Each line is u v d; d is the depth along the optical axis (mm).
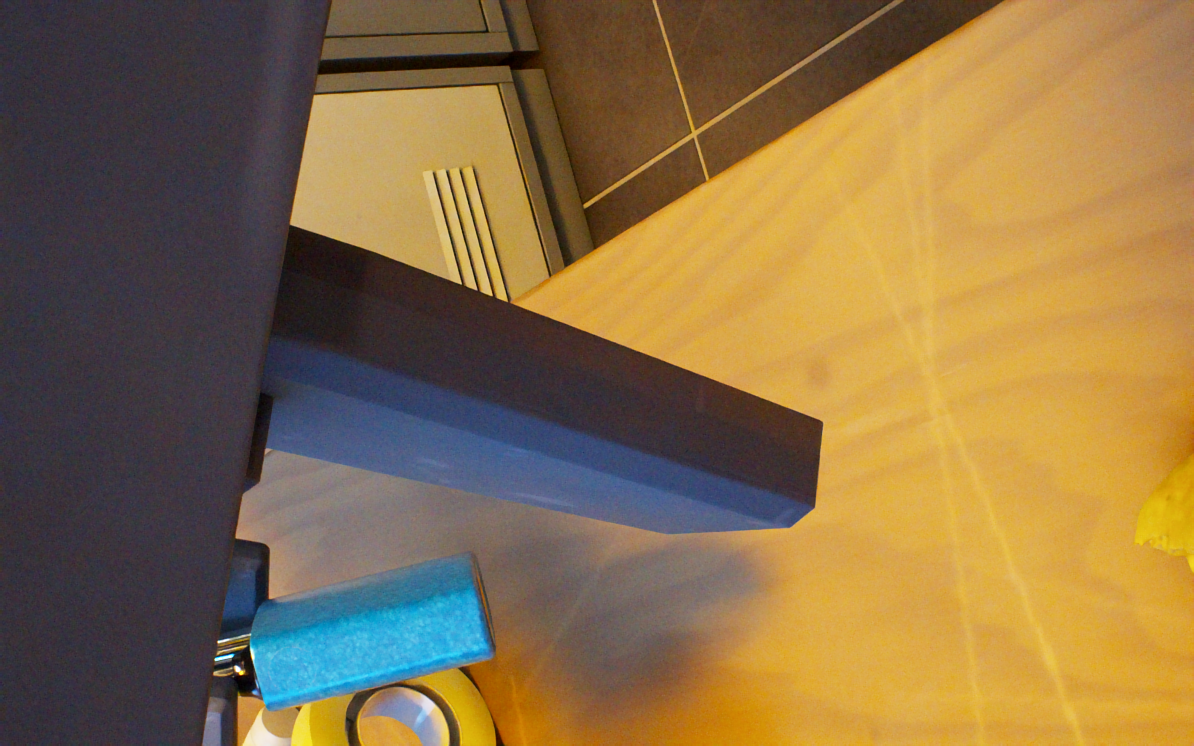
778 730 363
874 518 328
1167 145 259
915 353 312
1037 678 298
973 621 310
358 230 1607
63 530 83
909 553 321
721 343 360
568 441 122
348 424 120
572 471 127
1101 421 278
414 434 121
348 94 1642
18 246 83
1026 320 289
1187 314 260
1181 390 264
